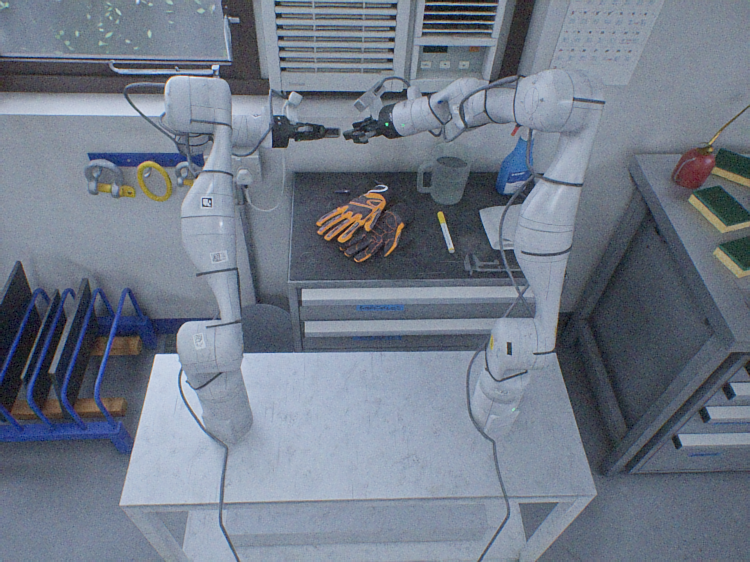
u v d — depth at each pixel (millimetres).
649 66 1474
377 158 1653
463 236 1521
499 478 1175
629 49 1434
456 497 1156
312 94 1598
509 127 1594
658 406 1613
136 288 2038
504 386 1080
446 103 1209
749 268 1335
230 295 992
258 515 1514
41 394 1815
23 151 1580
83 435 1817
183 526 1797
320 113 1549
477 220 1563
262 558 1542
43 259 1905
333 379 1315
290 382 1306
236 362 1000
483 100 1041
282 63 1446
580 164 900
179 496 1134
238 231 1848
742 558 1802
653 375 1745
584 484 1180
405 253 1474
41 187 1677
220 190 980
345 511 1529
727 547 1821
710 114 1595
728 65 1484
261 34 1477
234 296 1003
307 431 1231
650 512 1880
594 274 1993
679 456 1814
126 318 2098
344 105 1578
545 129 874
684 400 1549
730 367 1409
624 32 1400
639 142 1655
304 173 1662
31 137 1548
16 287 1765
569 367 2224
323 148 1617
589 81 852
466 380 1214
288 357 1348
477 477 1181
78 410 1847
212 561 1533
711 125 1623
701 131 1637
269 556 1546
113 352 2019
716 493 1930
